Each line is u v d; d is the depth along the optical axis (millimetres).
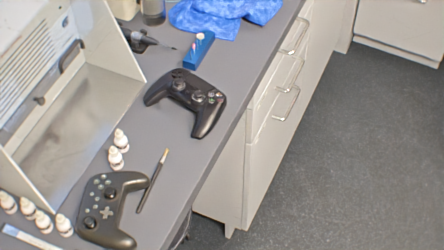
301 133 2213
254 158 1555
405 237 1933
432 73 2413
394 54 2481
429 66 2439
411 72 2415
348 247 1914
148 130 1095
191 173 1036
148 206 993
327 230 1956
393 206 2011
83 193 975
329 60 2453
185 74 1129
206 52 1219
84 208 951
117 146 1045
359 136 2204
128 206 993
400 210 2001
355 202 2024
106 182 979
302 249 1912
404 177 2087
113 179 984
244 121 1397
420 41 2288
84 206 953
